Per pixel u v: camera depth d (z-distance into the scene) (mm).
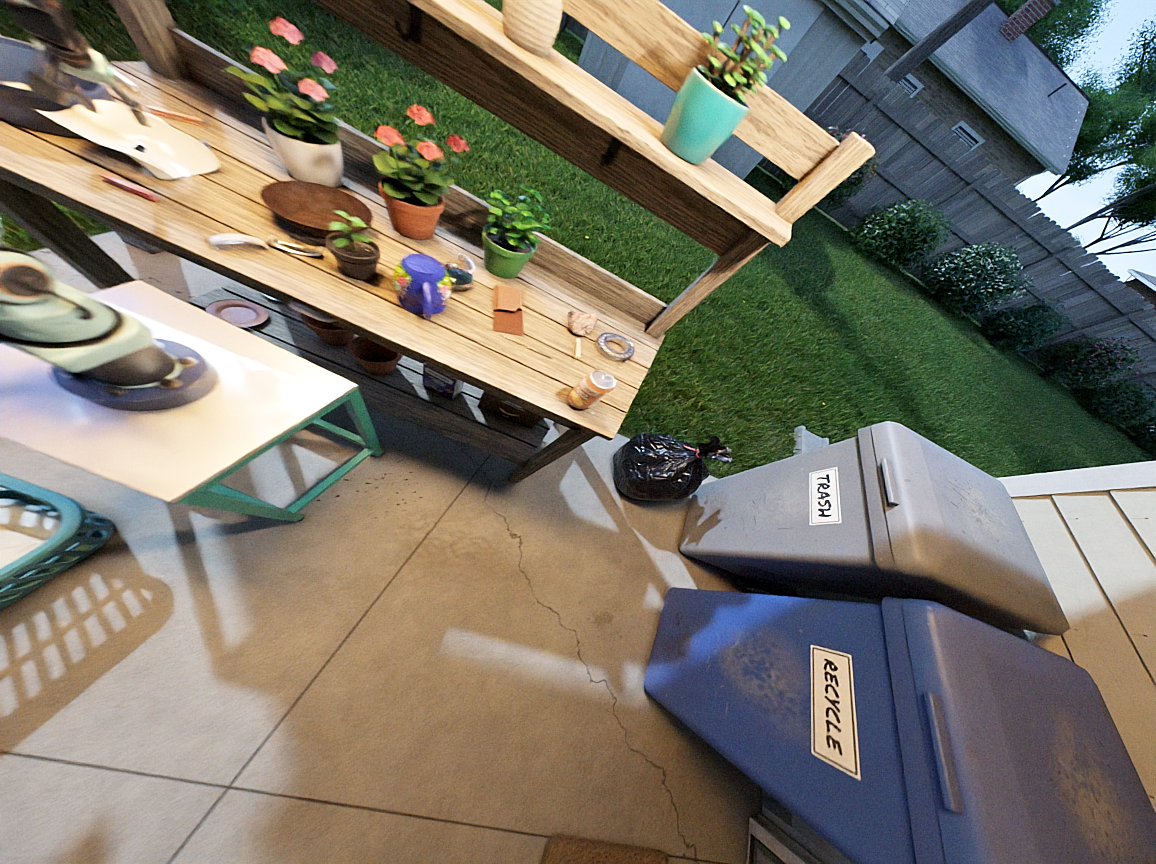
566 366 789
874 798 602
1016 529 974
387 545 1162
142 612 878
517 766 1025
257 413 628
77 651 810
